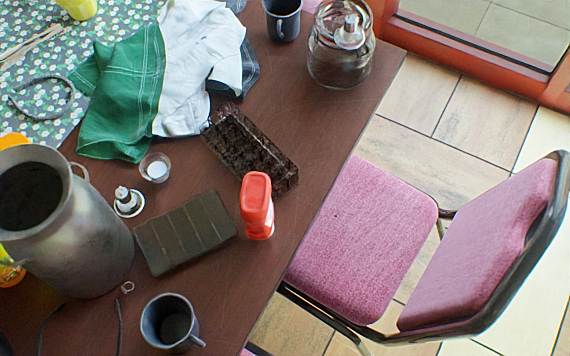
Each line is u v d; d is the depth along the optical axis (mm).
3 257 942
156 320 946
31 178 885
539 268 1768
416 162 1953
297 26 1233
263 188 912
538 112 2032
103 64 1217
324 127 1153
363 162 1435
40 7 1326
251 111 1176
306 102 1182
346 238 1330
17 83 1226
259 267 1021
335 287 1283
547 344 1663
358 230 1338
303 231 1050
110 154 1132
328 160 1117
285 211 1070
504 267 865
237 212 1071
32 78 1215
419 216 1356
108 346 964
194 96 1157
